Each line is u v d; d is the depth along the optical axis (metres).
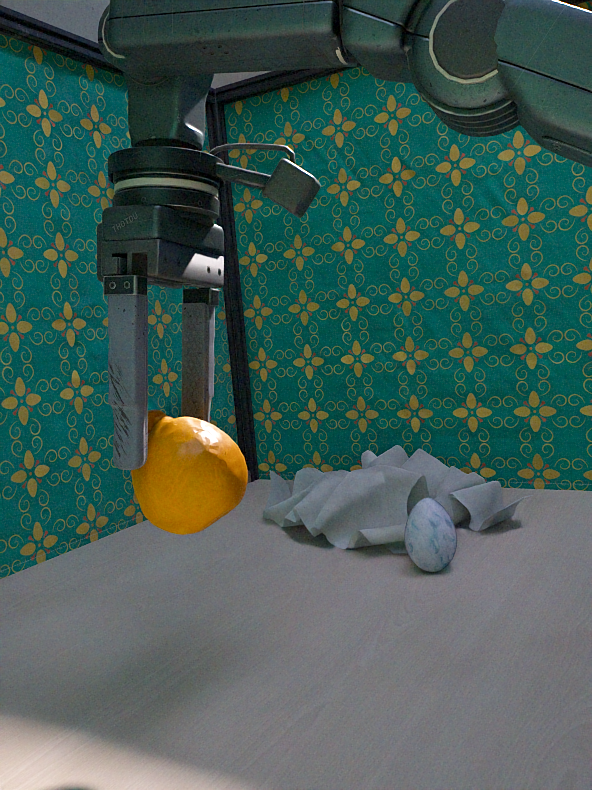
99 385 0.861
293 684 0.466
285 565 0.700
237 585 0.656
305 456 1.066
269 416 1.089
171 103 0.424
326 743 0.397
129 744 0.414
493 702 0.423
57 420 0.806
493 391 0.915
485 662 0.472
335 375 1.025
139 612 0.613
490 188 0.887
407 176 0.937
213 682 0.478
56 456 0.803
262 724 0.422
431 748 0.384
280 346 1.064
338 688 0.456
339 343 1.015
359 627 0.543
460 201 0.907
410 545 0.637
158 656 0.525
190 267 0.438
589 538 0.698
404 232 0.948
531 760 0.366
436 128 0.911
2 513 0.741
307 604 0.597
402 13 0.321
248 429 1.091
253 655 0.512
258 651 0.518
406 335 0.964
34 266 0.785
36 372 0.783
